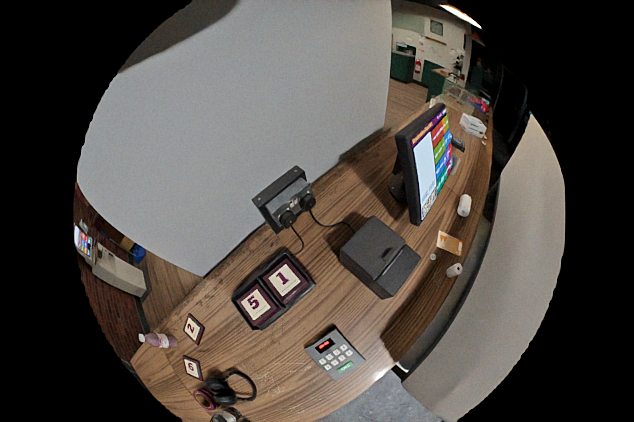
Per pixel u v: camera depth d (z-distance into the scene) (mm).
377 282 429
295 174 545
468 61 1262
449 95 1241
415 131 357
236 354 437
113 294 789
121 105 121
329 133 727
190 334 450
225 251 715
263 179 639
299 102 518
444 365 324
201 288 568
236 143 464
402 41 2738
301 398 348
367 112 804
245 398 322
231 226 659
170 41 114
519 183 507
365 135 935
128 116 160
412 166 386
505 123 2903
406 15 1827
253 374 398
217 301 542
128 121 168
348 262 499
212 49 217
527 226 325
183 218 462
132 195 273
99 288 522
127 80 89
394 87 3341
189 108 290
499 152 2102
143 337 265
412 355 846
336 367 391
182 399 240
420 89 3376
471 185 692
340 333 448
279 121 521
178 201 417
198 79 254
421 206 467
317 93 536
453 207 643
